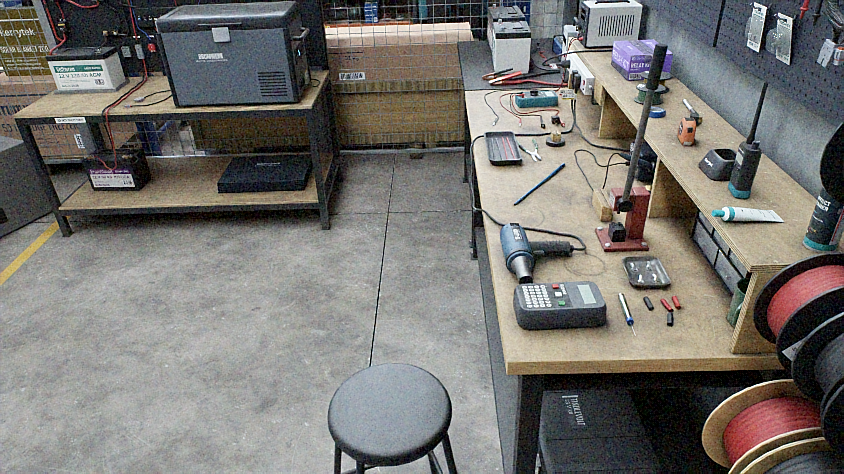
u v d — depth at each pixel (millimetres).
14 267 3310
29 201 3691
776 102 1527
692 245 1625
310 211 3724
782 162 1507
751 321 1222
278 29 2947
